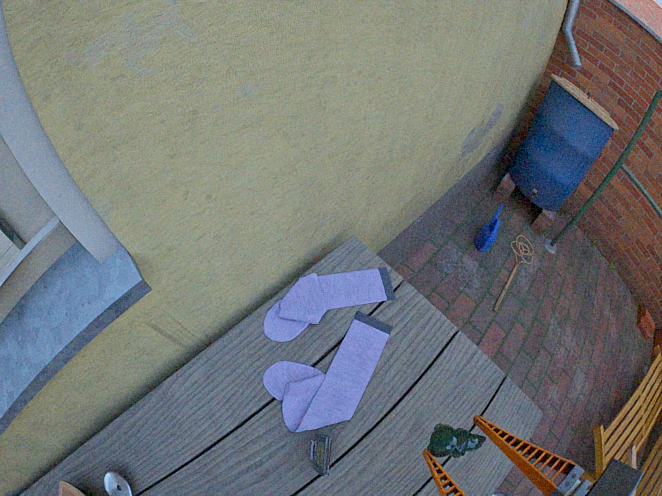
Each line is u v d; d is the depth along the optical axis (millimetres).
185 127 206
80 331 203
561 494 91
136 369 374
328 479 336
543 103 1197
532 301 1400
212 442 357
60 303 200
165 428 358
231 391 406
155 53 135
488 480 315
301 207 434
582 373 1119
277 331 463
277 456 354
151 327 346
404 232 1034
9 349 155
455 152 840
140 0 91
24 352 165
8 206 127
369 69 307
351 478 337
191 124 208
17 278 166
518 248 1602
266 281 515
